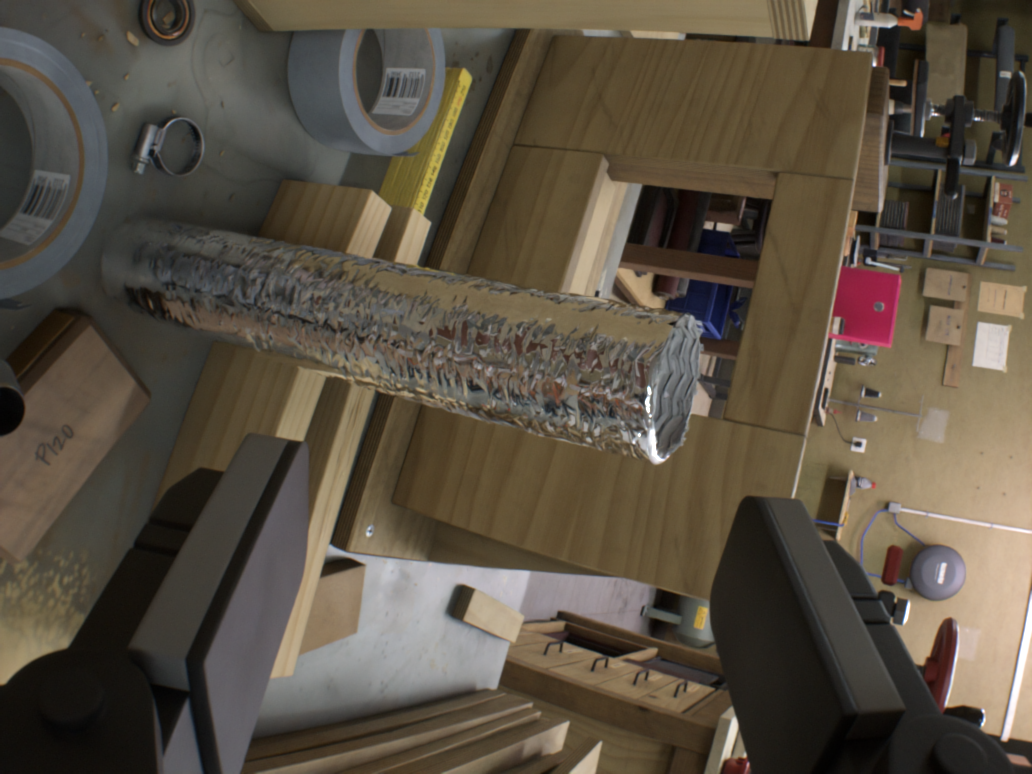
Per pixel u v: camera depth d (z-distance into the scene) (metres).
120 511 0.372
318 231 0.439
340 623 0.538
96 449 0.329
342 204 0.442
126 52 0.347
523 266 0.639
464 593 0.739
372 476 0.562
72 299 0.337
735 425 0.538
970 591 4.168
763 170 0.615
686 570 0.506
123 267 0.342
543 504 0.552
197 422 0.407
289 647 0.408
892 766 0.055
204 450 0.398
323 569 0.531
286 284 0.304
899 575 4.329
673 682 2.186
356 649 0.587
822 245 0.573
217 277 0.317
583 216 0.643
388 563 0.621
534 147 0.687
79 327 0.319
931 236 4.768
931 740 0.058
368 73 0.528
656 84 0.676
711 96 0.655
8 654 0.303
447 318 0.275
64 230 0.289
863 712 0.062
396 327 0.280
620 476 0.546
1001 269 4.881
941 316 4.825
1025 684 3.852
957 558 4.116
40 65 0.267
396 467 0.590
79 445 0.320
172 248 0.335
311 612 0.506
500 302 0.275
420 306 0.281
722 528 0.511
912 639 4.153
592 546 0.530
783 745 0.071
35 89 0.278
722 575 0.099
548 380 0.257
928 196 5.246
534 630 2.737
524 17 0.355
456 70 0.578
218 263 0.321
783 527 0.088
